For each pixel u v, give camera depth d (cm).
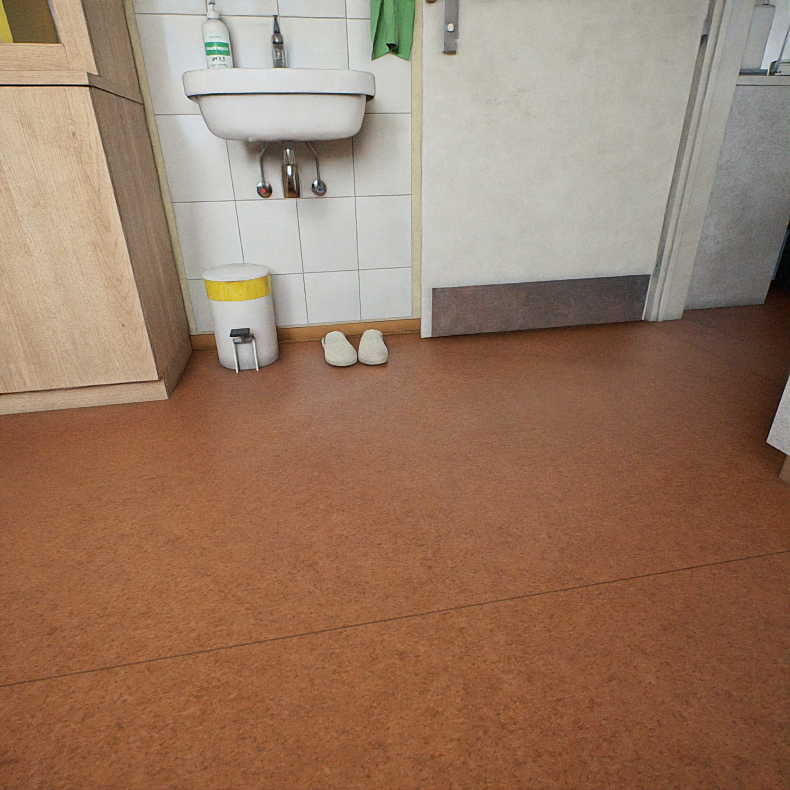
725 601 77.5
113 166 118.9
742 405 136.2
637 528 92.8
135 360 135.0
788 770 56.4
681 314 205.3
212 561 87.2
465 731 60.8
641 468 110.2
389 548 89.3
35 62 112.1
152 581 83.3
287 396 146.6
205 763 58.1
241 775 56.9
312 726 61.7
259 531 94.0
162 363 143.0
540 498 101.3
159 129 154.8
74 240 120.3
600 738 59.8
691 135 175.1
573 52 157.3
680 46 162.4
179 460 116.6
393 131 167.2
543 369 161.2
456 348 180.0
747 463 111.2
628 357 169.2
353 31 153.6
